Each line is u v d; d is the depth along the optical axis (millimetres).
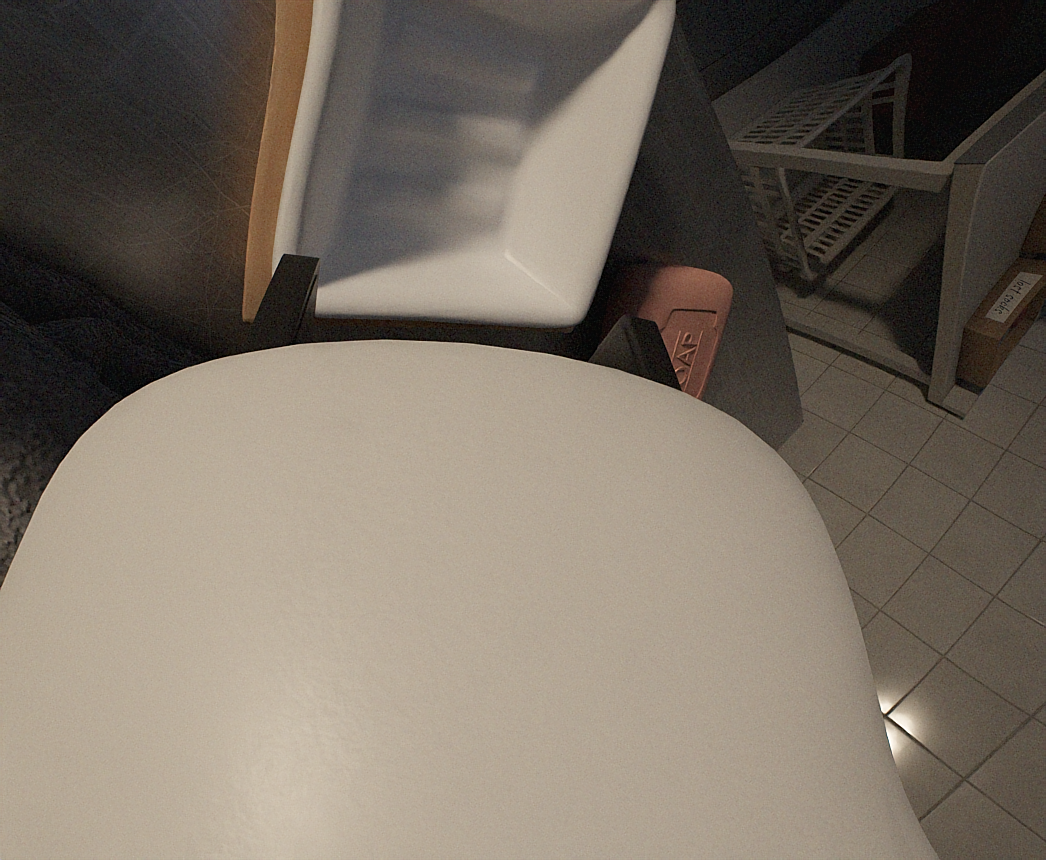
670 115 170
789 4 1107
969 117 1285
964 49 1097
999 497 762
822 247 1124
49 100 87
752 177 950
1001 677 623
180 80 96
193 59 95
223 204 120
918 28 1004
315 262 52
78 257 107
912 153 1325
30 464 81
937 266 1075
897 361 950
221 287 134
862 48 1066
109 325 107
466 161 128
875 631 776
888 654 742
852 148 1278
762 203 1006
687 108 171
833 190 1187
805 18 1157
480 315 130
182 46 92
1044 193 618
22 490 80
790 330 1218
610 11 101
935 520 815
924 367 909
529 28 108
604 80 113
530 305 139
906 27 1048
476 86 114
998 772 568
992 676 630
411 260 130
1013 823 540
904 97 906
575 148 127
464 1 97
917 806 590
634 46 105
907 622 753
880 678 727
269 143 90
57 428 83
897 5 1044
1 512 80
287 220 93
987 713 608
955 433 870
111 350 109
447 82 110
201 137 106
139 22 88
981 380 795
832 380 1086
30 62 84
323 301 109
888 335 1063
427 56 102
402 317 120
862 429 990
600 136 121
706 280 200
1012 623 652
